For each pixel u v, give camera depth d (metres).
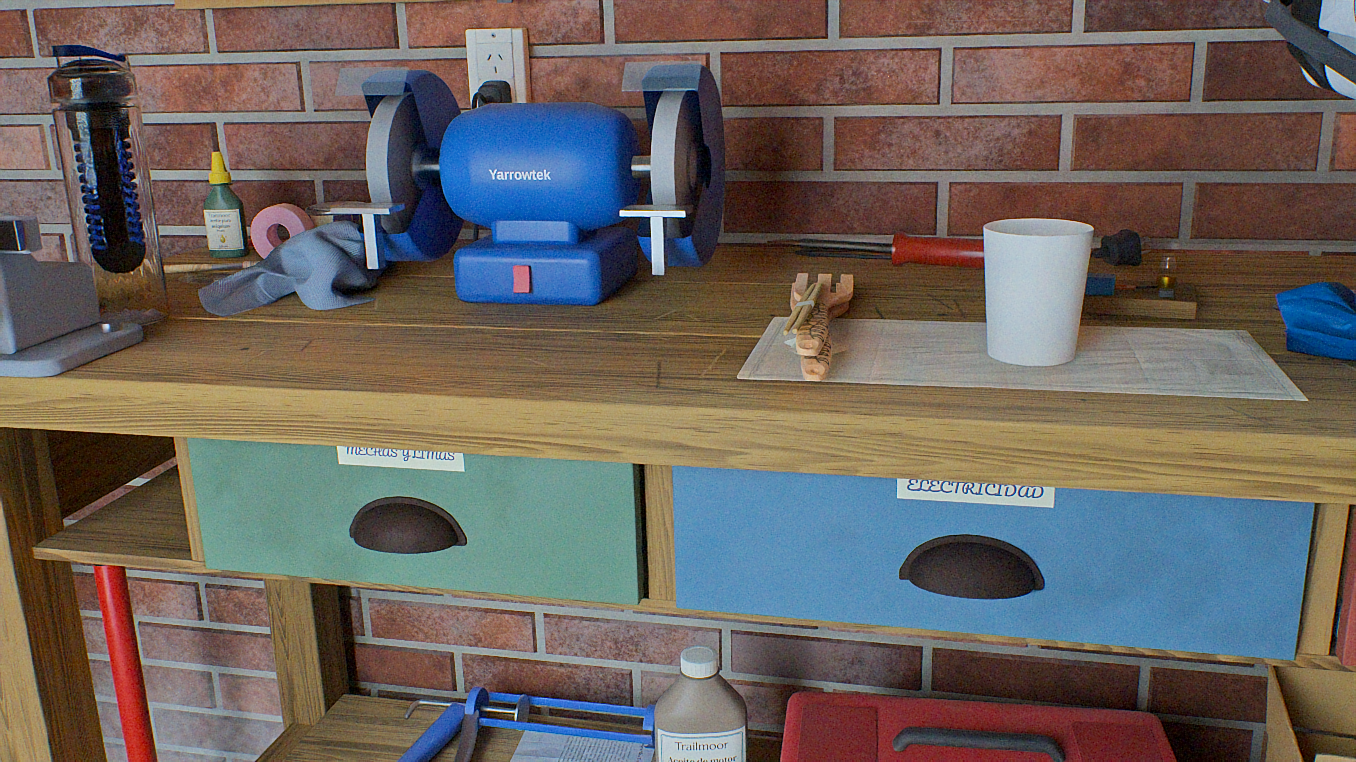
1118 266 1.259
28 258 0.983
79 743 1.178
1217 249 1.320
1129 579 0.858
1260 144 1.275
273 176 1.556
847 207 1.392
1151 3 1.261
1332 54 0.615
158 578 1.783
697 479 0.913
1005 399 0.836
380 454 0.970
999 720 1.266
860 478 0.883
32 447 1.102
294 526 1.009
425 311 1.144
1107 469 0.783
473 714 1.571
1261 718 1.450
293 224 1.369
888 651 1.538
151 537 1.119
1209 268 1.237
